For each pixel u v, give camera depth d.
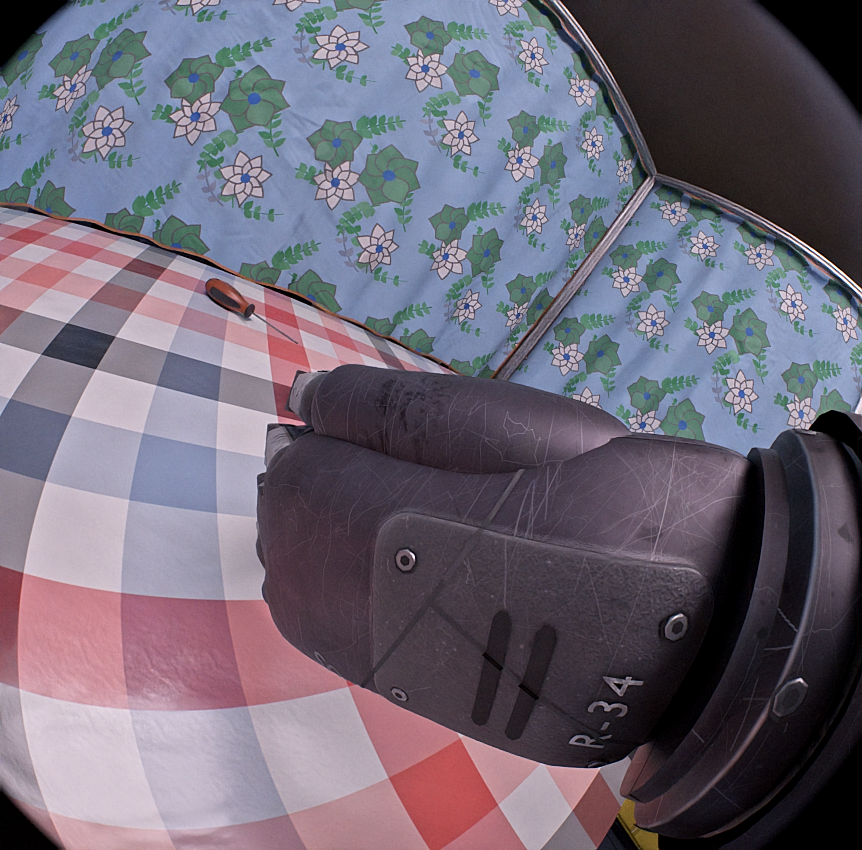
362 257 0.504
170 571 0.115
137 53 0.113
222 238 0.400
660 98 0.711
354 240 0.488
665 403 0.543
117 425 0.145
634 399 0.598
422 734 0.120
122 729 0.050
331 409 0.053
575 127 0.437
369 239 0.488
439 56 0.301
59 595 0.067
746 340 0.408
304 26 0.204
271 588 0.058
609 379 0.655
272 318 0.392
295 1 0.162
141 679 0.072
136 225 0.315
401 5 0.208
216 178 0.334
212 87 0.230
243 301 0.329
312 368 0.354
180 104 0.222
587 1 0.382
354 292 0.546
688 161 0.968
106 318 0.190
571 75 0.347
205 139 0.278
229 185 0.353
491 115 0.400
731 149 0.631
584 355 0.713
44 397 0.111
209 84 0.224
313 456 0.052
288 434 0.078
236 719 0.084
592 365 0.680
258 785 0.065
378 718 0.118
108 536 0.103
